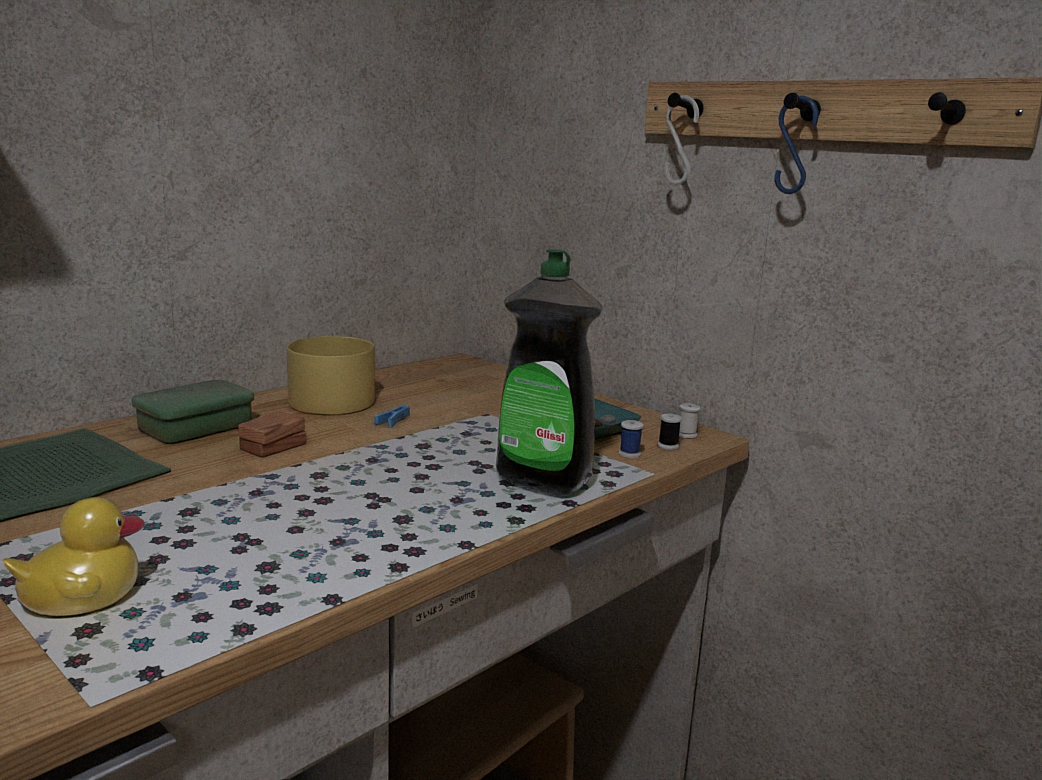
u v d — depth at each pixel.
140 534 0.828
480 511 0.914
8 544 0.797
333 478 0.981
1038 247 0.924
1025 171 0.920
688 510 1.156
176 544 0.811
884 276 1.042
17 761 0.549
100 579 0.684
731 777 1.341
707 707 1.350
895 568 1.097
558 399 0.928
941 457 1.033
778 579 1.220
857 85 1.010
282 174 1.240
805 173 1.041
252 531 0.844
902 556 1.088
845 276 1.076
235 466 1.005
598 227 1.335
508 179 1.451
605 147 1.299
